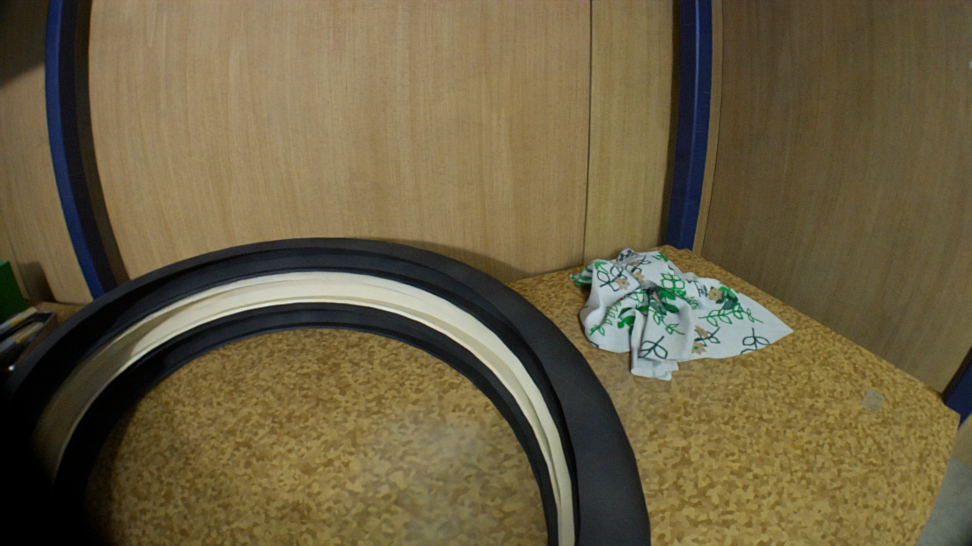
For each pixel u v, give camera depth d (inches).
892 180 11.47
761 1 17.97
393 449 7.40
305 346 11.06
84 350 3.21
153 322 6.98
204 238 12.01
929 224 9.29
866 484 3.79
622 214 21.58
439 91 15.53
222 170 11.96
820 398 7.70
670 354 10.87
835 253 14.98
